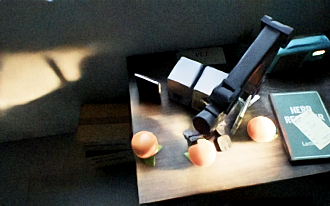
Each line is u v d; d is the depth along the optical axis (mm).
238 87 642
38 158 1689
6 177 1624
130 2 916
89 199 1540
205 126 668
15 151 1720
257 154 904
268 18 634
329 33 1106
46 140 1759
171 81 919
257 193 1536
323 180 1425
